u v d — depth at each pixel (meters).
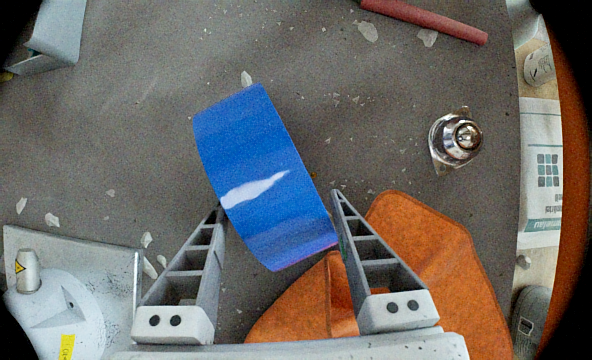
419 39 0.262
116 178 0.278
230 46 0.272
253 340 0.255
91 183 0.279
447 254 0.237
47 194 0.283
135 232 0.276
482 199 0.257
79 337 0.228
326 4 0.267
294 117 0.268
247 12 0.272
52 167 0.283
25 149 0.285
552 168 0.494
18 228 0.273
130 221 0.276
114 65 0.279
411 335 0.098
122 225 0.277
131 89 0.278
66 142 0.282
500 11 0.257
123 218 0.277
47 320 0.212
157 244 0.274
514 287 0.563
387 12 0.254
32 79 0.286
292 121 0.268
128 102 0.278
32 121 0.285
